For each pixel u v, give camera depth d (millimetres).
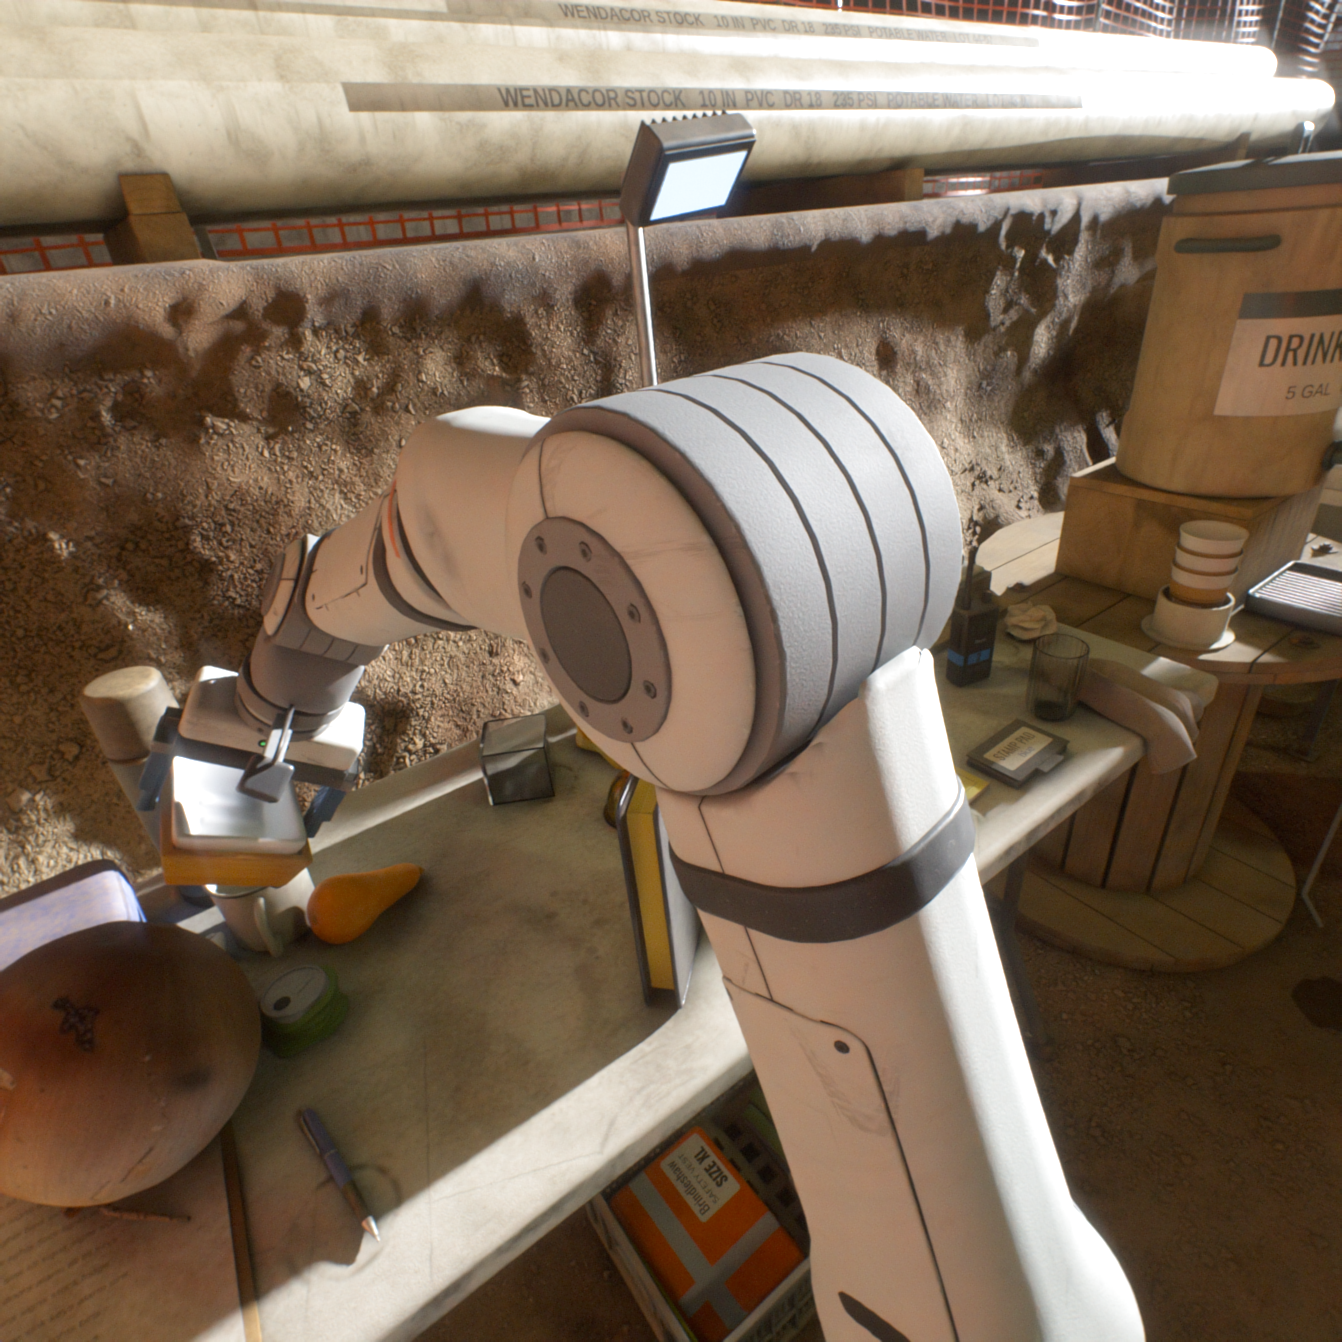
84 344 1168
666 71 1865
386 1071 659
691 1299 1056
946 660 1172
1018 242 2357
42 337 1138
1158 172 3788
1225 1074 1334
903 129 2321
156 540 1276
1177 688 1032
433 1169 586
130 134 1336
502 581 244
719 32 2379
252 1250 548
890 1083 200
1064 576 1485
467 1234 546
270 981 752
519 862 867
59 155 1300
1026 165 3301
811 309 2000
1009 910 1281
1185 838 1568
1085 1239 243
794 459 163
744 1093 1362
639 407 162
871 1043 197
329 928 750
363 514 358
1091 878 1663
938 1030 198
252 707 504
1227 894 1618
